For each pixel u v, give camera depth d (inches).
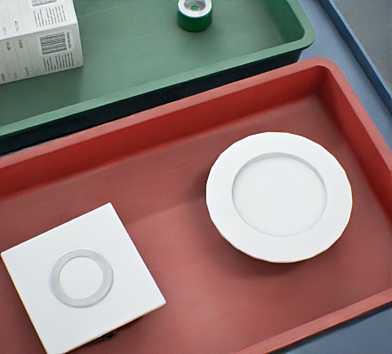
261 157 26.09
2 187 25.86
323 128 28.25
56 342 22.64
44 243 24.27
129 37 30.12
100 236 24.47
